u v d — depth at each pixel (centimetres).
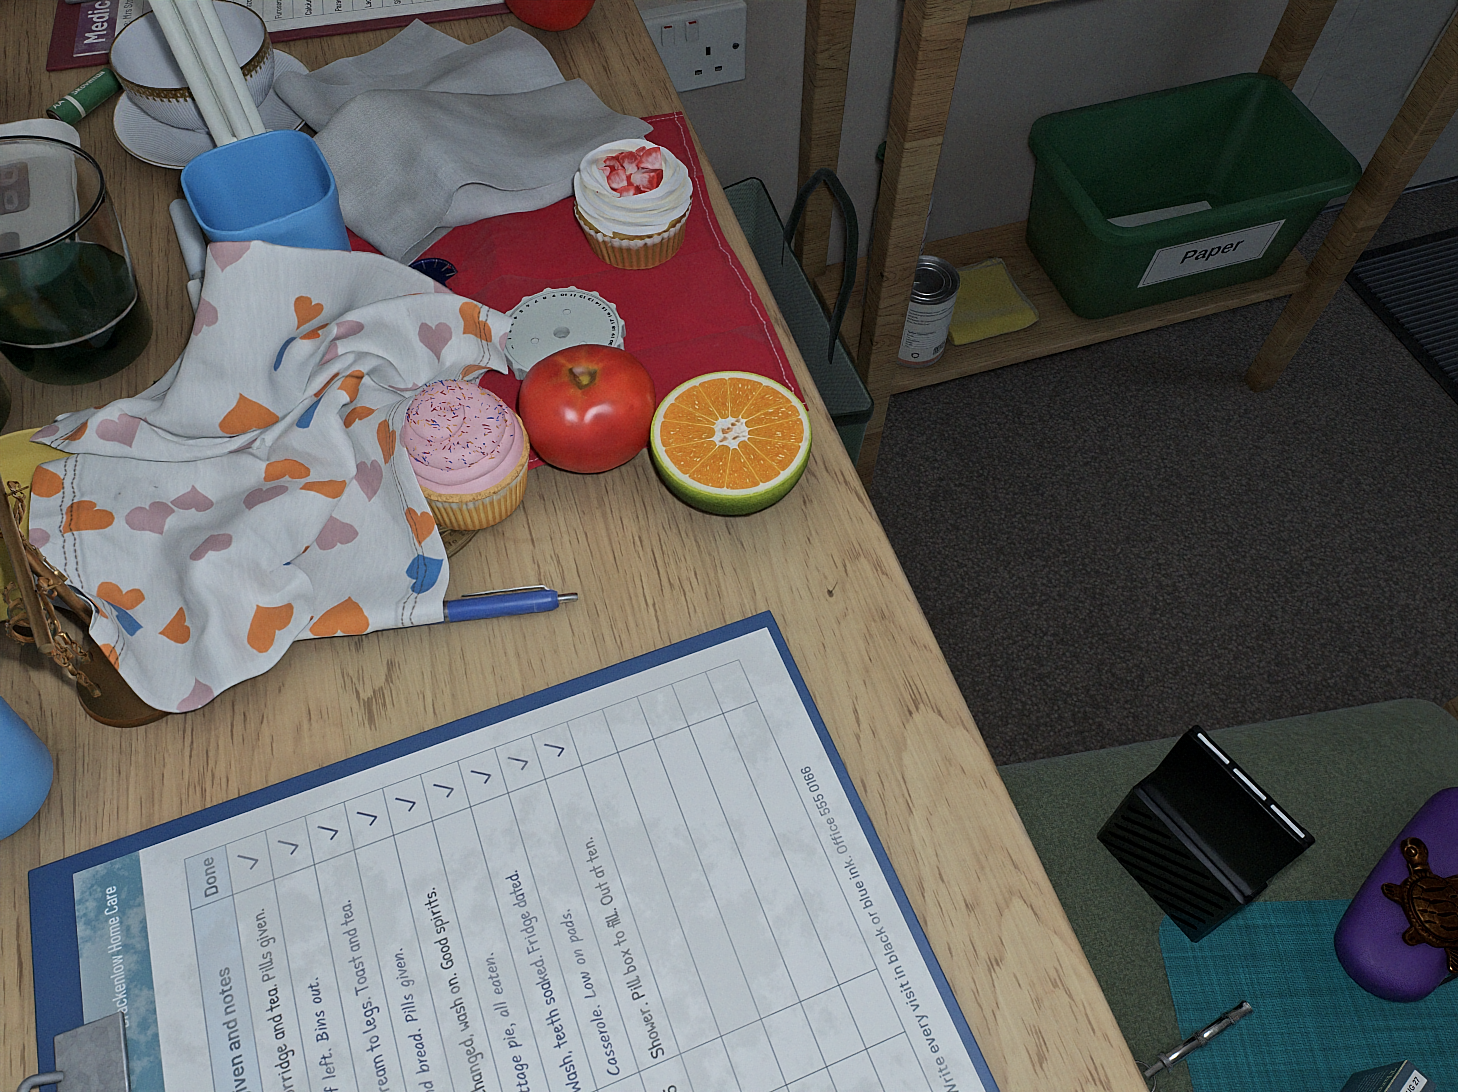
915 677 47.8
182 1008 40.1
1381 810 72.9
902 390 128.6
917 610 49.7
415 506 48.8
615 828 43.7
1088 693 128.1
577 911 42.0
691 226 63.2
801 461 49.6
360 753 45.9
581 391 49.4
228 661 45.8
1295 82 135.0
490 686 47.5
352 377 51.5
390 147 61.9
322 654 48.4
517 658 48.3
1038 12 124.3
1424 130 116.2
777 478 49.1
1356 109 155.3
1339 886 70.2
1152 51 134.3
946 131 134.6
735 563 51.0
